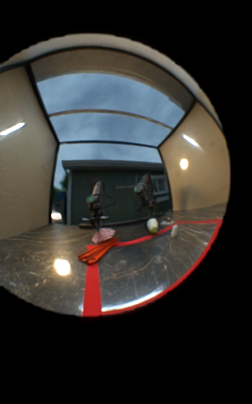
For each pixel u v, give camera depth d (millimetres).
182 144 491
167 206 2422
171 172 726
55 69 365
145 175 702
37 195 548
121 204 2560
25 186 420
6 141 249
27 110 335
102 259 197
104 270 135
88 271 134
